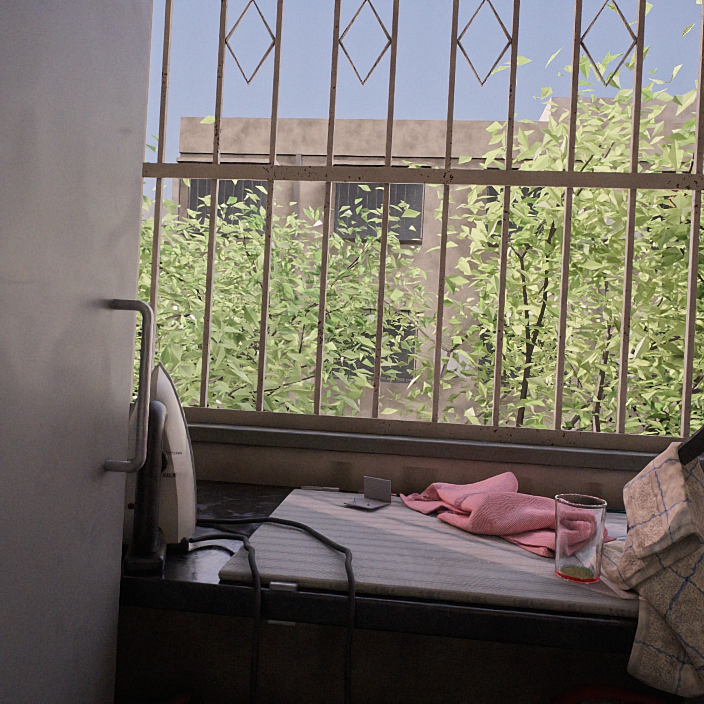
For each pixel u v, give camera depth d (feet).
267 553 2.413
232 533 2.778
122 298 2.053
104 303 1.937
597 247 14.549
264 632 3.812
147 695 3.884
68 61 1.679
